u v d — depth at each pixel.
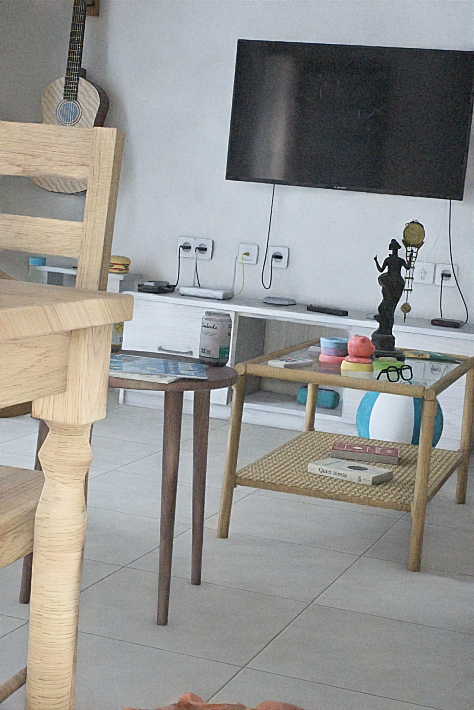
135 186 5.497
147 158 5.468
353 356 3.416
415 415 4.344
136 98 5.462
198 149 5.390
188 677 2.367
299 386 5.309
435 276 5.107
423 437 3.161
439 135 4.973
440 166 4.981
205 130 5.372
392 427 4.344
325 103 5.110
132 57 5.452
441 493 4.098
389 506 3.208
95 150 1.831
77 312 1.363
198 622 2.671
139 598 2.791
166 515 2.611
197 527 2.895
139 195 5.495
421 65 4.973
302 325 5.283
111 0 5.462
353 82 5.066
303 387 5.095
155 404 5.160
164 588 2.624
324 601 2.887
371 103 5.049
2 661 2.362
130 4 5.435
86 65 5.525
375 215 5.166
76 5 5.402
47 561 1.482
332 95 5.098
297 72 5.137
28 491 1.753
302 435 3.990
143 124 5.461
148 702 2.236
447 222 5.073
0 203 5.717
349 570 3.148
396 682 2.437
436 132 4.975
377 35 5.102
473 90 4.916
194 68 5.365
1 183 5.707
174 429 2.597
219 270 5.404
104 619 2.637
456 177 4.965
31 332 1.273
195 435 2.862
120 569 2.986
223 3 5.300
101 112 5.425
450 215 5.028
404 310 3.724
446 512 3.846
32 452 4.149
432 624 2.796
